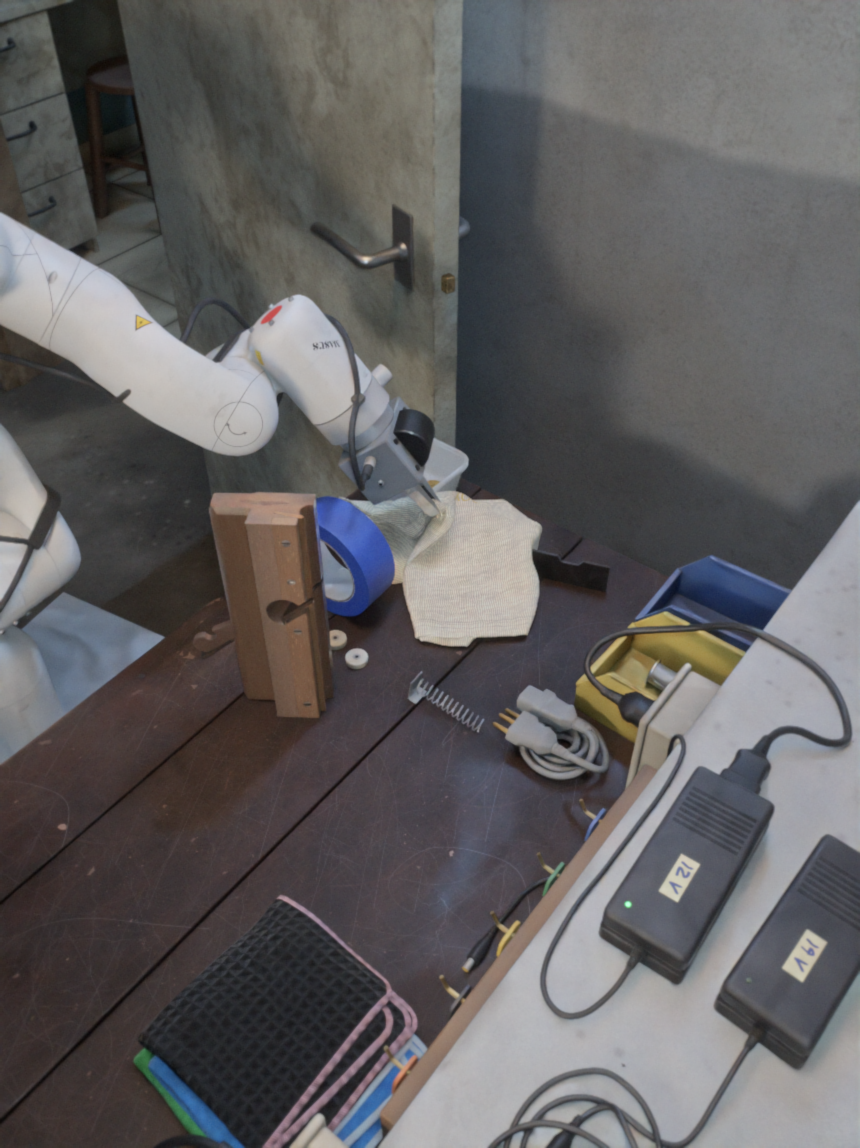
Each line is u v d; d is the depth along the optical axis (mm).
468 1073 575
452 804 916
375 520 1174
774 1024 563
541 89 1318
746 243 1261
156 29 1566
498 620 1061
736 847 638
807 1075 573
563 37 1261
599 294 1436
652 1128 548
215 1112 713
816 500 1402
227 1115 710
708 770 679
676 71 1198
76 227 3265
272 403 940
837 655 793
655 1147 548
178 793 926
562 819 905
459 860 877
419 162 1134
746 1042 569
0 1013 786
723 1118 558
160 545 2374
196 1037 745
